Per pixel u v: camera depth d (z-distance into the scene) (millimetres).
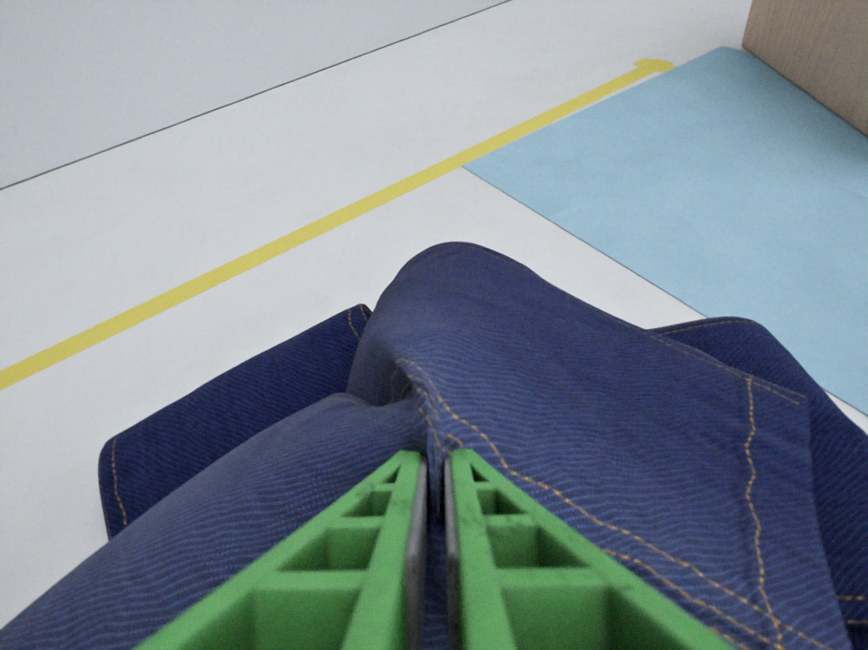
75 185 410
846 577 147
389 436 102
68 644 108
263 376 218
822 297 240
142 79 437
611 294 258
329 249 312
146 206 374
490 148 370
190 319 284
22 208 394
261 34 470
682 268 264
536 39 503
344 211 338
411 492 70
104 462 202
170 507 127
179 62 446
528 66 461
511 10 570
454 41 526
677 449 135
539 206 315
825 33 343
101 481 198
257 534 105
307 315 274
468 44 516
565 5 560
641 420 139
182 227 349
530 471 107
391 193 346
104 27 407
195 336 274
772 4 390
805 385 183
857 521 153
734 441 145
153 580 108
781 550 118
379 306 175
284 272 302
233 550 105
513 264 197
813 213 280
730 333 209
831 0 335
